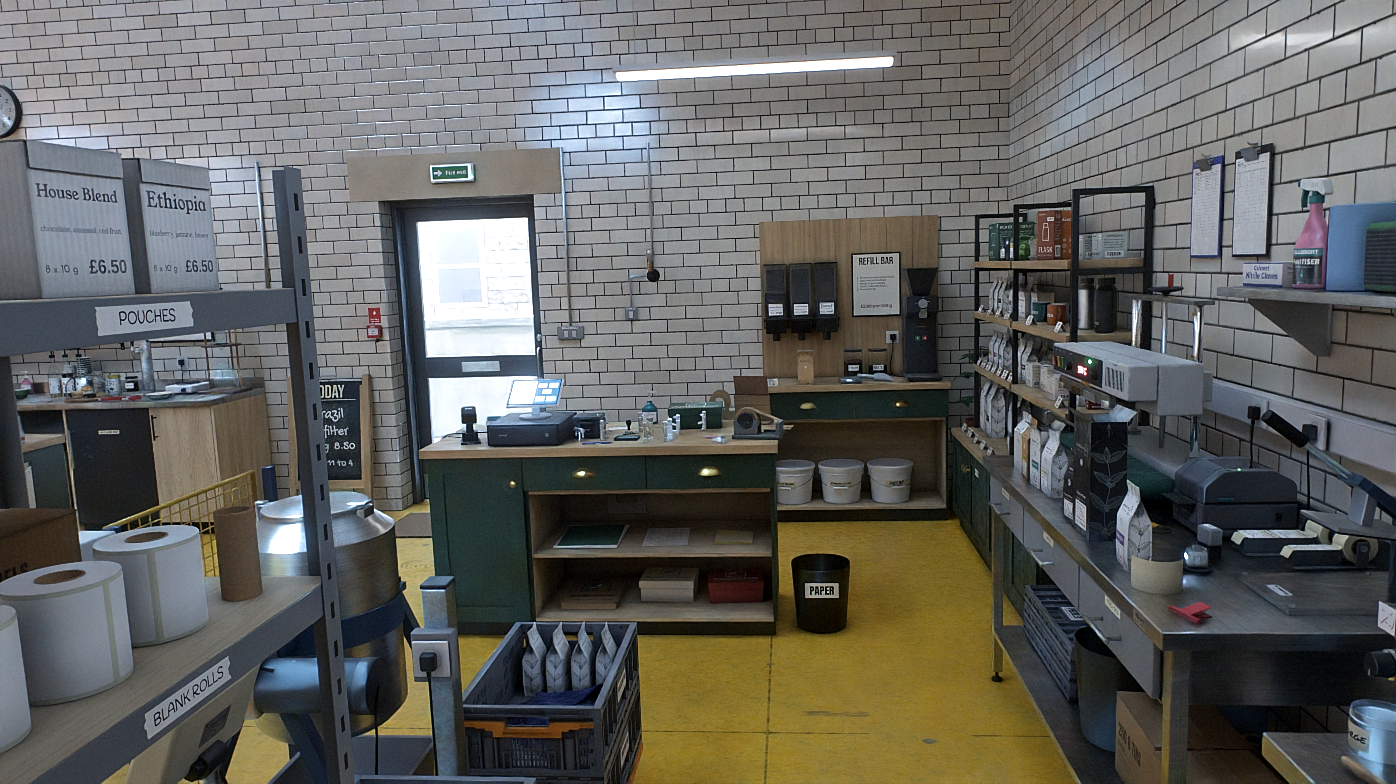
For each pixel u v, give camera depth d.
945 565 5.163
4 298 0.826
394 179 6.489
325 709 1.211
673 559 4.810
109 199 0.896
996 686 3.689
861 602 4.649
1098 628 2.355
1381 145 2.283
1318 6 2.538
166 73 6.544
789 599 4.726
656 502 4.779
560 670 2.952
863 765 3.146
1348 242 2.113
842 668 3.902
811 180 6.234
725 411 4.759
